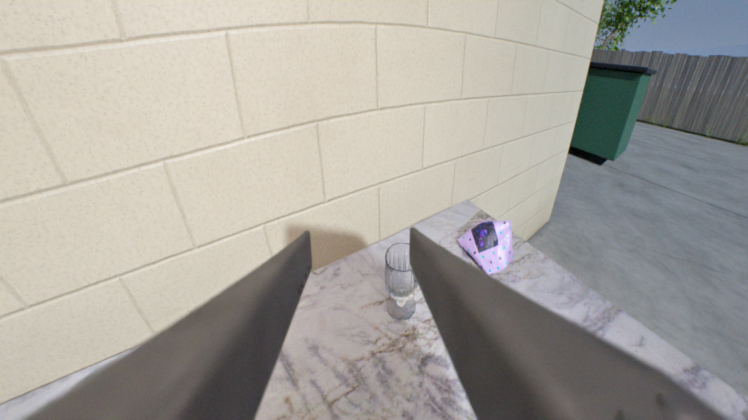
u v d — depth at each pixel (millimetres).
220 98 469
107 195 395
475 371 56
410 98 754
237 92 485
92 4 303
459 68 824
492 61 910
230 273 609
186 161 467
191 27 396
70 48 303
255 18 455
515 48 967
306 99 580
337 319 509
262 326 63
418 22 674
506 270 607
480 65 879
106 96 351
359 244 841
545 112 1330
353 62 614
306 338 469
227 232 571
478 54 853
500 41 898
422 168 887
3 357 352
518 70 1032
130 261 454
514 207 1487
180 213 491
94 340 450
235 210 567
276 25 483
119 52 344
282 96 545
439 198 1000
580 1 1174
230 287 67
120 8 326
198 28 403
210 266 571
